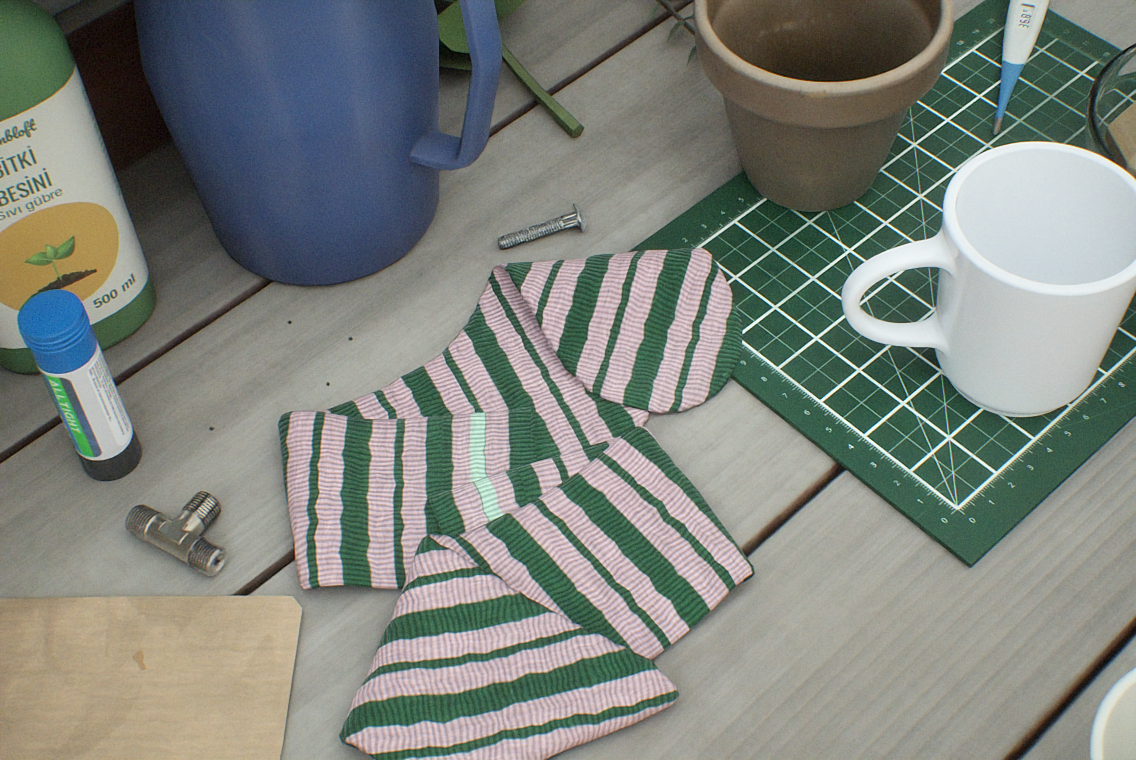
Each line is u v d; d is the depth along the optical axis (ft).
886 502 2.183
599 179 2.599
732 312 2.376
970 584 2.097
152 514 2.163
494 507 2.166
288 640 2.072
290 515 2.169
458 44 2.709
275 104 2.145
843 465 2.217
